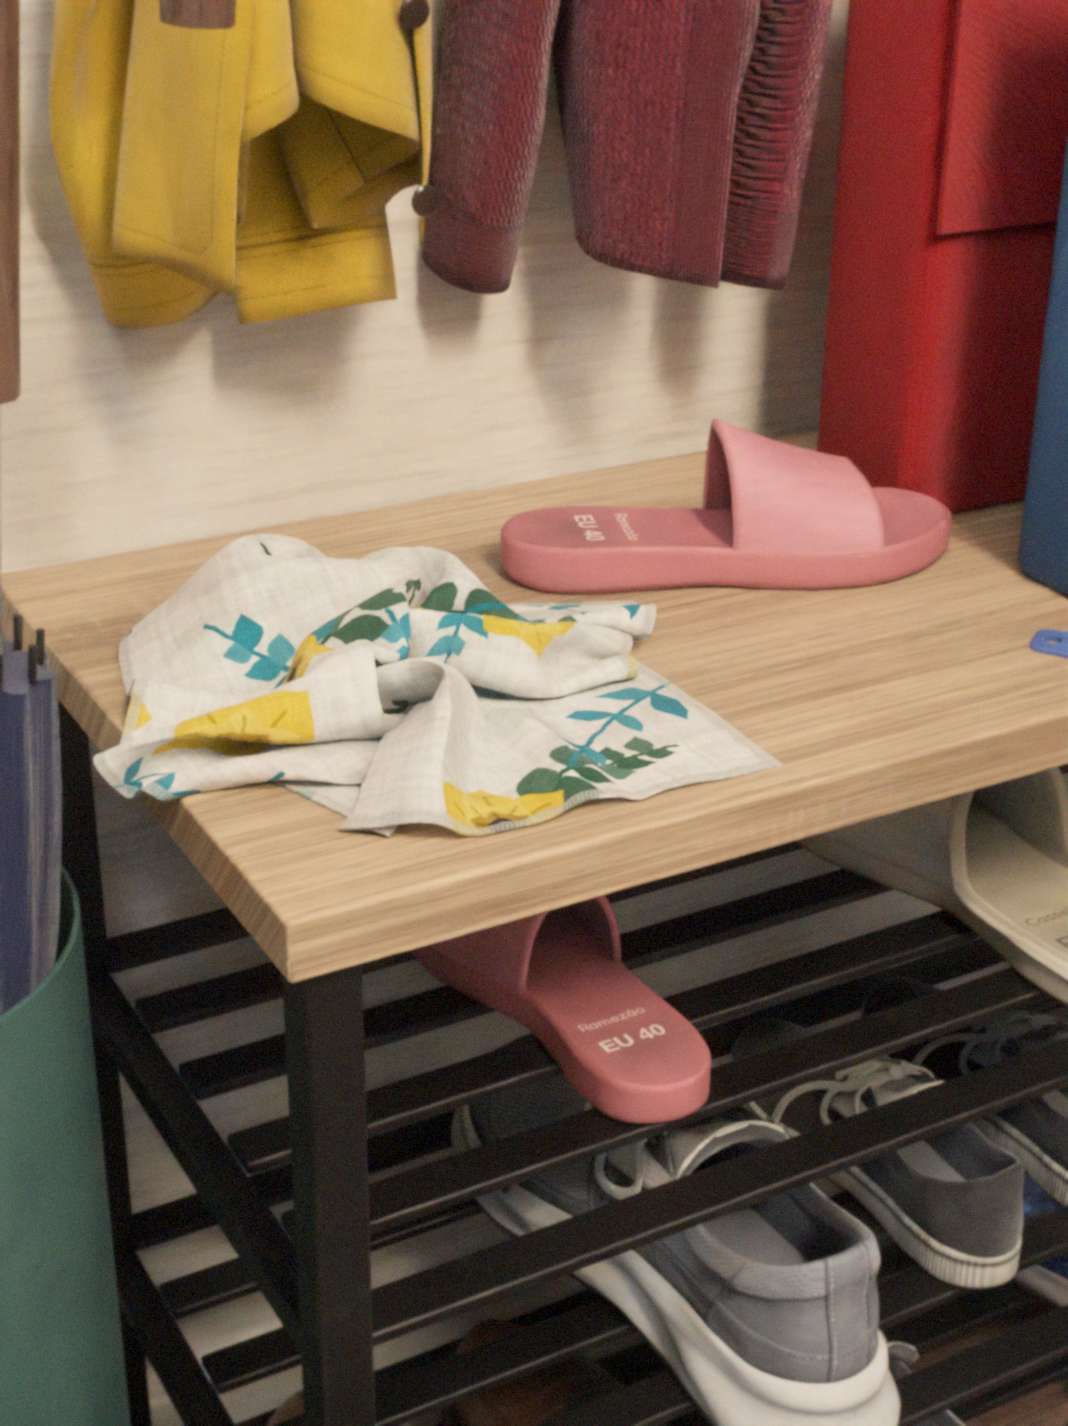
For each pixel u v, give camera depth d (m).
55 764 0.697
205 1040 1.009
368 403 0.919
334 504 0.930
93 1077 0.784
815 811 0.697
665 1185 0.777
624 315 0.969
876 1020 0.878
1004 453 0.923
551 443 0.976
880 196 0.879
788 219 0.877
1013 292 0.890
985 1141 0.977
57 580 0.843
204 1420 0.881
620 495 0.944
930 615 0.821
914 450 0.900
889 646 0.793
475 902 0.638
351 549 0.879
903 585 0.850
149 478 0.881
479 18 0.819
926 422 0.895
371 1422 0.715
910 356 0.885
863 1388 0.844
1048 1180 1.014
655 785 0.681
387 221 0.822
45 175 0.810
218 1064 0.844
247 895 0.633
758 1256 0.923
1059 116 0.859
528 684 0.731
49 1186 0.744
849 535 0.836
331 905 0.615
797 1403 0.841
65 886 0.788
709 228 0.827
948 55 0.829
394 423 0.930
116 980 0.970
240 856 0.641
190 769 0.673
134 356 0.857
